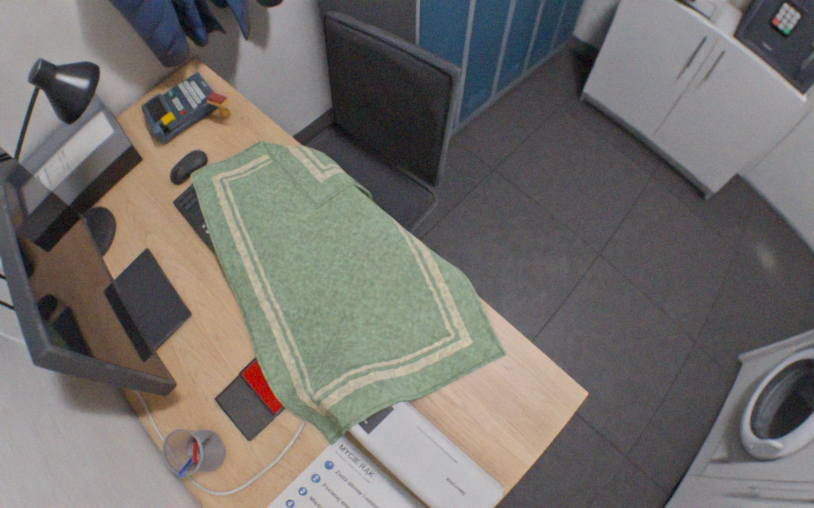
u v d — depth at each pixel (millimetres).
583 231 1657
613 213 1692
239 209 834
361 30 883
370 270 777
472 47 1384
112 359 454
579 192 1735
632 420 1337
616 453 1291
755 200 1736
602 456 1290
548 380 710
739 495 844
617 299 1533
